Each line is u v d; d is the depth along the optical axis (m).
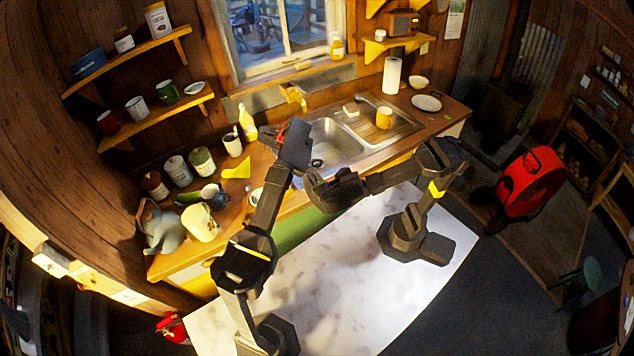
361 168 0.989
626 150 0.855
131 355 1.047
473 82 2.261
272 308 0.661
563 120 1.592
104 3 0.479
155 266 0.721
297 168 0.453
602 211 1.340
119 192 0.841
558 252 1.272
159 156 1.039
